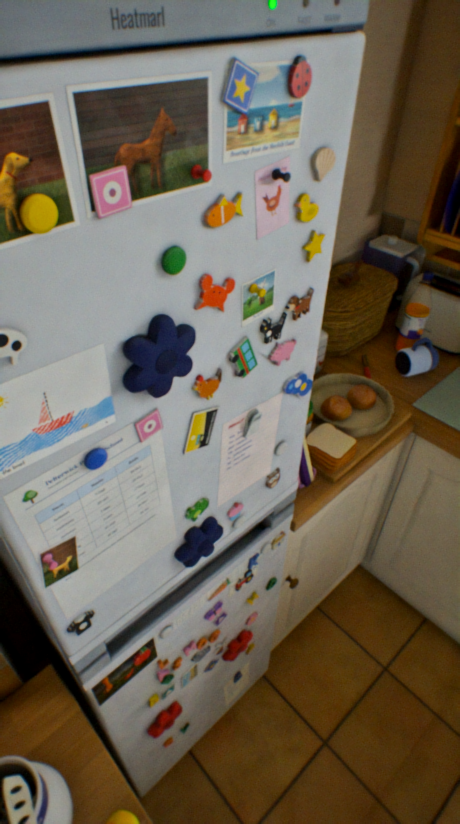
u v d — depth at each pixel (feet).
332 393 4.899
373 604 6.439
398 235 6.045
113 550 2.326
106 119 1.300
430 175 5.463
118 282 1.587
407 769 5.097
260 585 4.010
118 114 1.315
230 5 1.390
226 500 2.852
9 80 1.113
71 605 2.319
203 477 2.553
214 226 1.717
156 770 4.645
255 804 4.887
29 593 2.517
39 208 1.268
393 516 5.643
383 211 6.071
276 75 1.598
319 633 6.157
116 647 3.031
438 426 4.667
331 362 5.449
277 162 1.793
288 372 2.604
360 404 4.656
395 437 4.558
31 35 1.109
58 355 1.571
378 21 4.461
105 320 1.627
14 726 2.811
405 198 5.792
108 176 1.369
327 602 6.461
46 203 1.275
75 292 1.499
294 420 2.933
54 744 2.744
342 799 4.914
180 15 1.310
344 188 5.349
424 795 4.935
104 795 2.572
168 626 3.161
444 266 5.790
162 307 1.769
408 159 5.562
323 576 5.505
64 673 4.564
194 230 1.692
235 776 5.060
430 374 5.276
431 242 5.294
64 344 1.566
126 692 3.263
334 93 1.816
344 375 4.965
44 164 1.252
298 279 2.246
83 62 1.207
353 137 5.028
